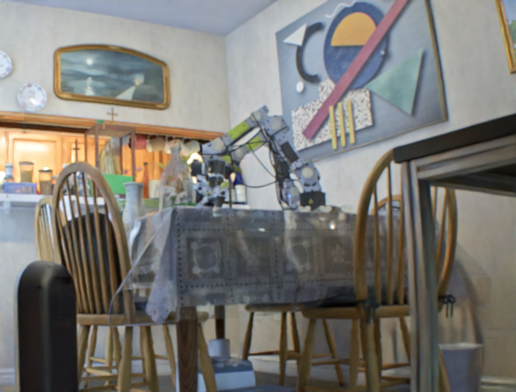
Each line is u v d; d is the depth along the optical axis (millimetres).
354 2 3107
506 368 2311
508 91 2296
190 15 4049
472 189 1214
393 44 2866
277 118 2310
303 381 2039
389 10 2873
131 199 2692
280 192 2715
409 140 2841
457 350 2104
